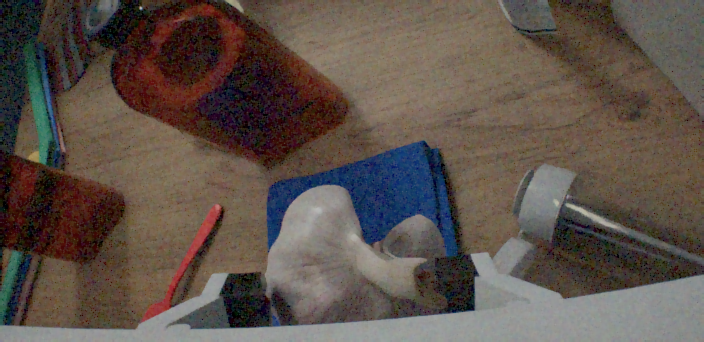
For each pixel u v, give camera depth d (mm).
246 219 466
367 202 408
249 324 147
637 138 343
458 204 389
